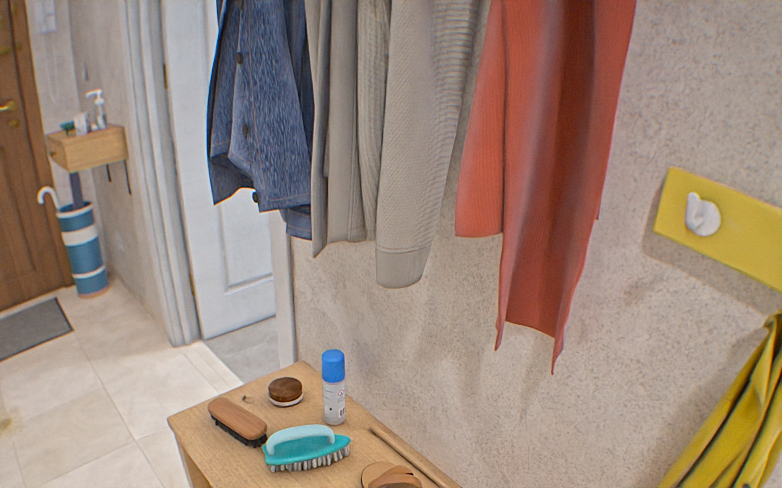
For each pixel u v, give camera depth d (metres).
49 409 1.753
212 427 1.018
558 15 0.385
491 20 0.379
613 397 0.611
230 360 2.009
